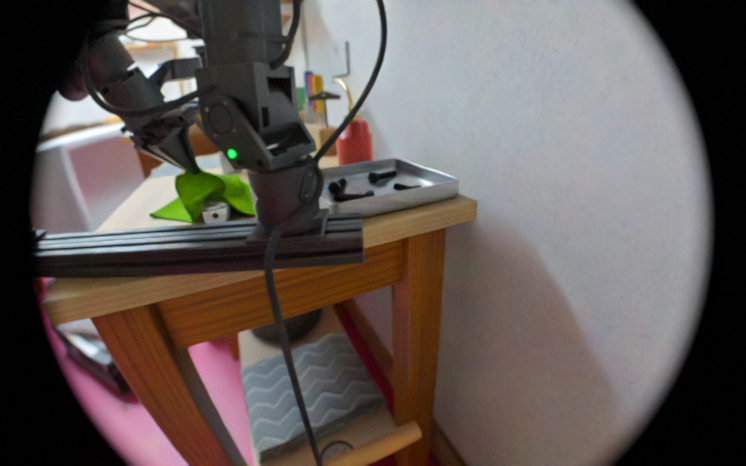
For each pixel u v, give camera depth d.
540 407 0.424
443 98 0.492
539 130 0.344
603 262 0.303
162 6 0.438
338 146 0.616
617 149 0.266
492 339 0.505
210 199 0.399
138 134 0.332
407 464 0.699
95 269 0.272
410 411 0.605
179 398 0.368
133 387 0.335
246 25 0.202
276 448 0.614
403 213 0.397
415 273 0.466
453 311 0.601
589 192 0.304
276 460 0.616
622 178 0.268
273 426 0.642
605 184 0.285
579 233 0.324
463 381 0.618
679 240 0.227
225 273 0.309
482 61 0.397
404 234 0.391
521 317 0.433
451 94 0.472
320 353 0.839
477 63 0.406
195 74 0.222
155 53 2.697
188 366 0.400
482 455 0.599
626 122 0.252
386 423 0.694
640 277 0.267
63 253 0.266
